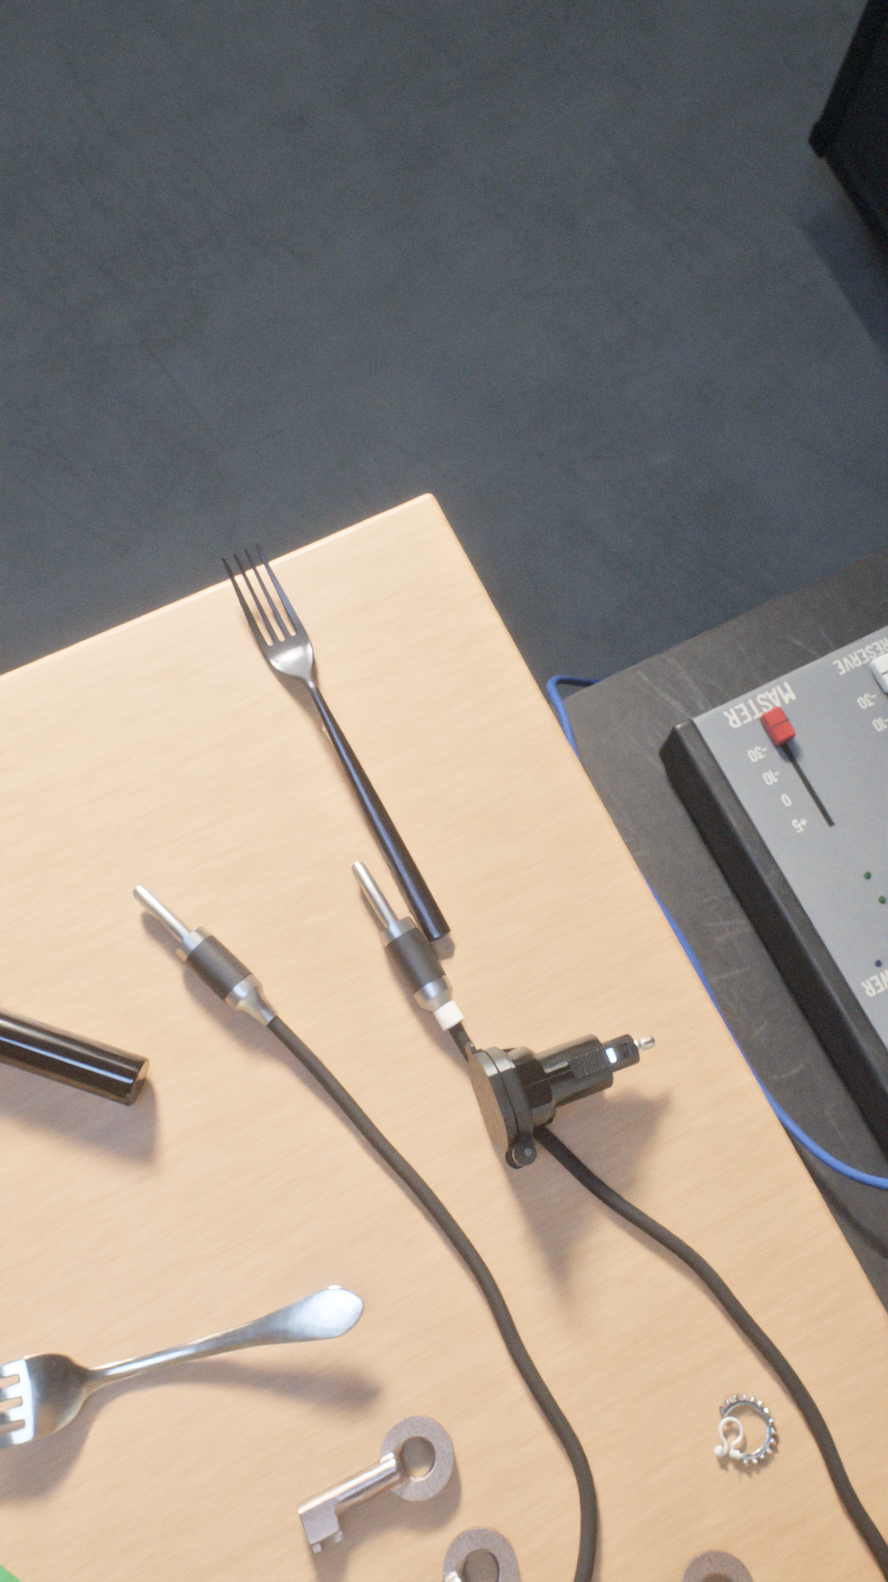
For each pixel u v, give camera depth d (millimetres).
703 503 1642
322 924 574
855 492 1654
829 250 1743
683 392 1681
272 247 1711
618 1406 529
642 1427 528
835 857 881
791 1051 909
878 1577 518
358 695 602
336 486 1628
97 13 1789
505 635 613
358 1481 510
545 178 1755
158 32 1786
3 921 569
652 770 958
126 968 566
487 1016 566
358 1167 548
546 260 1723
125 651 603
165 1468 517
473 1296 537
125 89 1761
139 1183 543
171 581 1586
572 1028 567
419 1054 561
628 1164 553
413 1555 513
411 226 1728
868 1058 846
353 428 1649
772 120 1791
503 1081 523
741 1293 542
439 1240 542
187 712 597
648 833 945
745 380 1689
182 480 1621
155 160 1736
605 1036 566
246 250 1708
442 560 622
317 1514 507
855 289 1730
